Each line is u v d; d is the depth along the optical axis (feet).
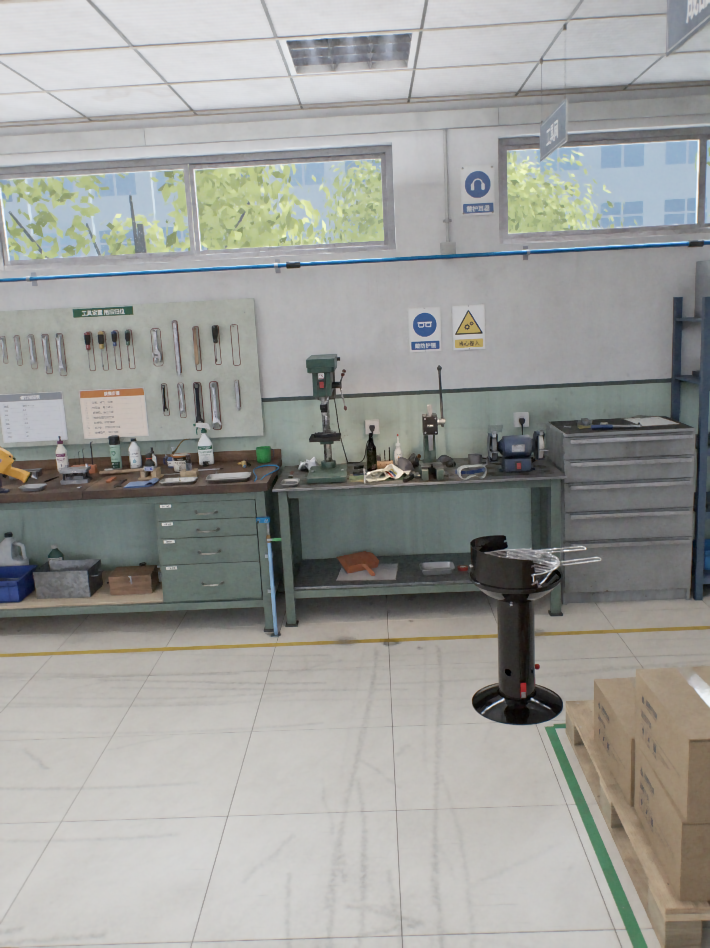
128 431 16.799
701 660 13.233
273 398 16.737
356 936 7.853
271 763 10.898
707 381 14.930
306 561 17.036
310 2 10.128
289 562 15.265
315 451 16.934
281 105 15.311
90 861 9.129
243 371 16.523
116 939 7.970
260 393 16.604
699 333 16.314
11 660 14.623
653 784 8.077
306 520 17.227
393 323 16.394
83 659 14.508
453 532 17.214
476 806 9.755
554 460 16.097
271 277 16.266
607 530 15.513
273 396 16.729
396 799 9.973
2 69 12.204
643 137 15.898
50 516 17.320
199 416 16.619
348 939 7.819
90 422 16.778
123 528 17.340
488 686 12.626
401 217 15.993
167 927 8.090
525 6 10.651
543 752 10.824
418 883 8.519
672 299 16.196
